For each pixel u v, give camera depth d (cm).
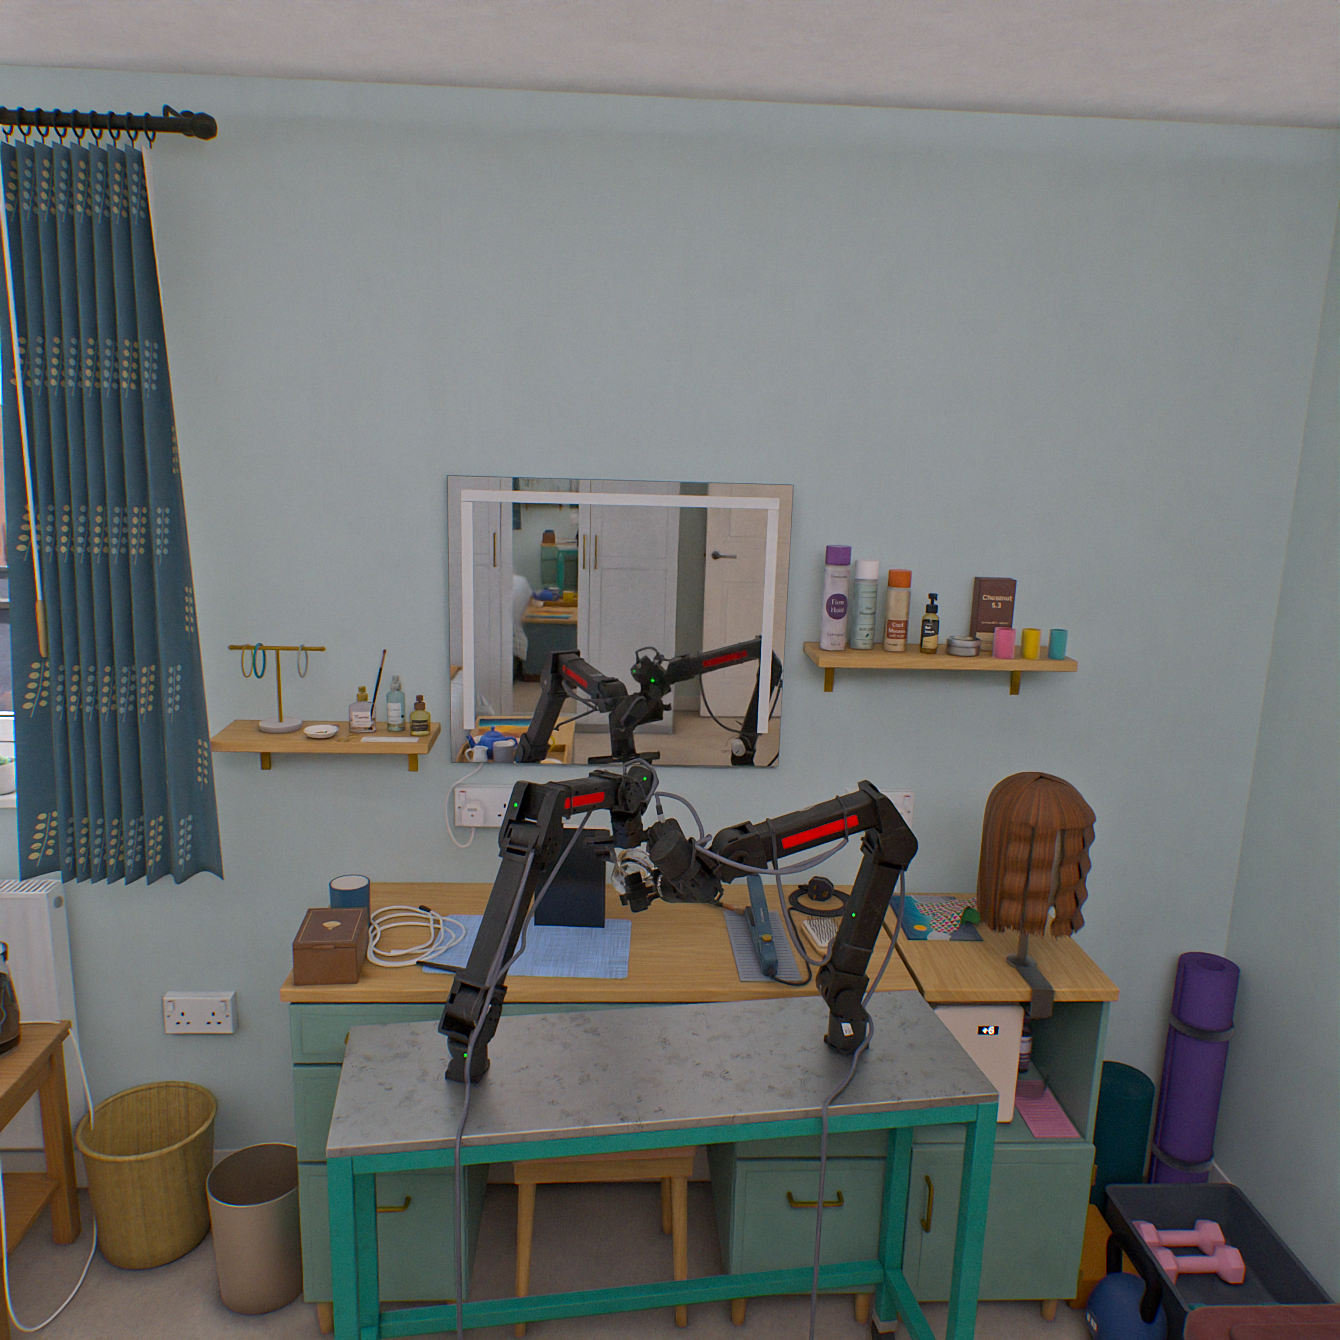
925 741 240.1
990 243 218.0
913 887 247.5
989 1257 212.7
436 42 183.2
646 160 211.2
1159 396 226.5
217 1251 216.4
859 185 214.3
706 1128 159.8
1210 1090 245.0
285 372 216.0
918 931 221.8
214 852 218.6
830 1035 177.8
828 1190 207.5
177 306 212.3
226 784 233.6
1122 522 231.8
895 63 186.7
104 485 205.0
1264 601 237.3
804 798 241.4
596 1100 162.3
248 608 225.7
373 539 224.1
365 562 225.0
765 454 224.6
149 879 213.5
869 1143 205.8
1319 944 222.1
